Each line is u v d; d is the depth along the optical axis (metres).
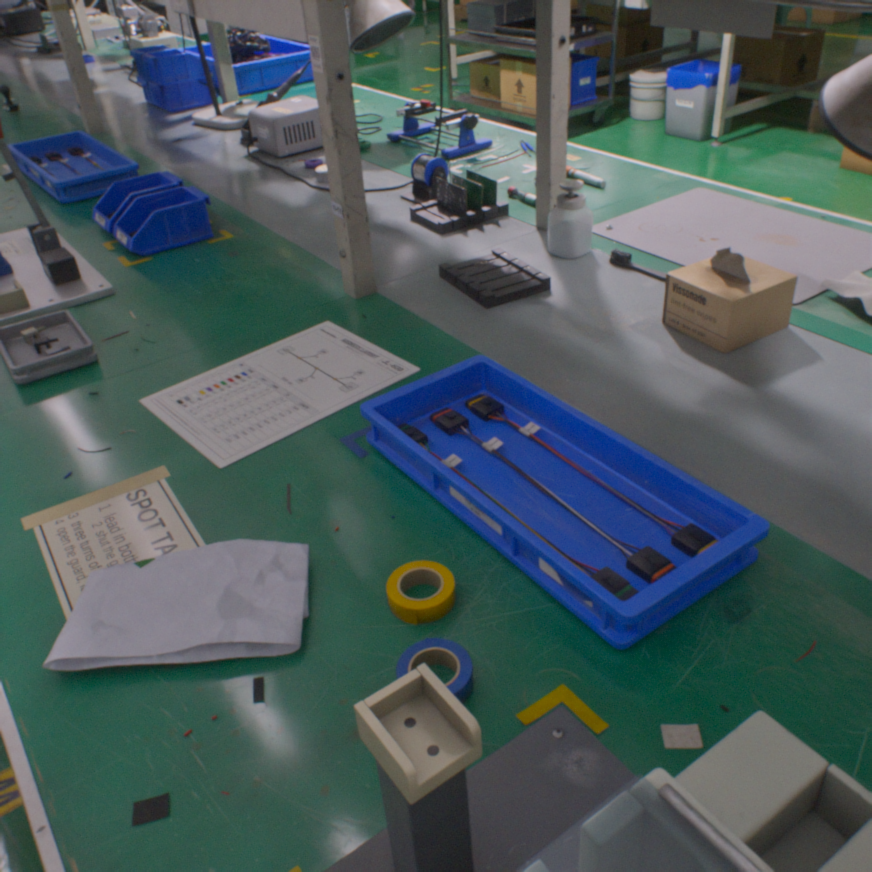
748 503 0.845
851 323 1.133
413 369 1.109
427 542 0.827
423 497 0.886
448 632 0.729
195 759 0.642
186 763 0.640
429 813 0.469
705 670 0.678
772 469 0.887
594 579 0.740
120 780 0.632
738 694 0.657
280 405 1.057
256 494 0.911
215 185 1.840
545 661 0.696
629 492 0.857
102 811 0.612
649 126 4.850
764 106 5.017
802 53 5.063
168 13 7.664
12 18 3.859
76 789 0.629
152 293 1.377
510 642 0.715
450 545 0.821
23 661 0.737
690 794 0.364
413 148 1.971
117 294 1.383
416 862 0.485
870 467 0.879
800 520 0.819
